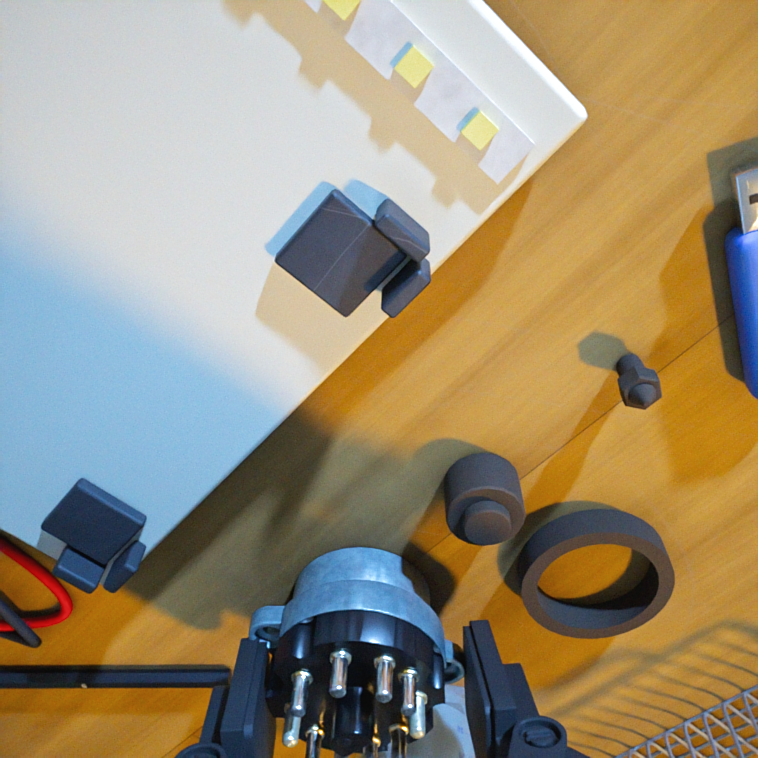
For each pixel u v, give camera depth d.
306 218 0.157
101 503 0.194
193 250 0.161
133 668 0.253
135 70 0.143
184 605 0.237
